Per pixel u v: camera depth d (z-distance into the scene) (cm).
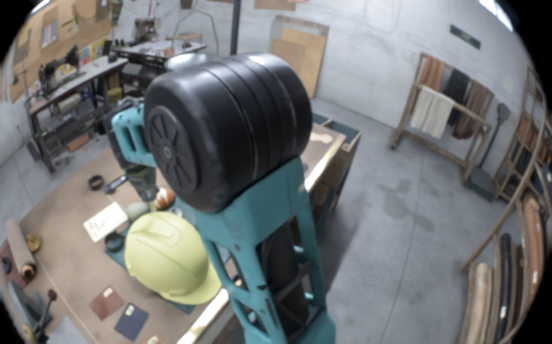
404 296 160.9
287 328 26.0
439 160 295.3
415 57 269.9
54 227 73.5
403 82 297.2
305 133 19.8
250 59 18.0
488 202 246.8
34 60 201.0
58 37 221.0
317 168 112.0
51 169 206.1
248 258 19.3
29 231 68.7
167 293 63.5
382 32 274.8
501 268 114.7
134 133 26.1
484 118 238.6
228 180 15.6
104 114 273.0
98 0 247.3
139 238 59.5
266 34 355.0
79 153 235.9
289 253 23.3
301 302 26.0
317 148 122.8
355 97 344.6
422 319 146.3
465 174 265.2
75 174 94.3
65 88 182.9
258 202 18.4
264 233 19.2
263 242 20.0
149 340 55.1
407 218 216.8
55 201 82.0
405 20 249.0
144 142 27.4
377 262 181.9
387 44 280.6
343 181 197.7
